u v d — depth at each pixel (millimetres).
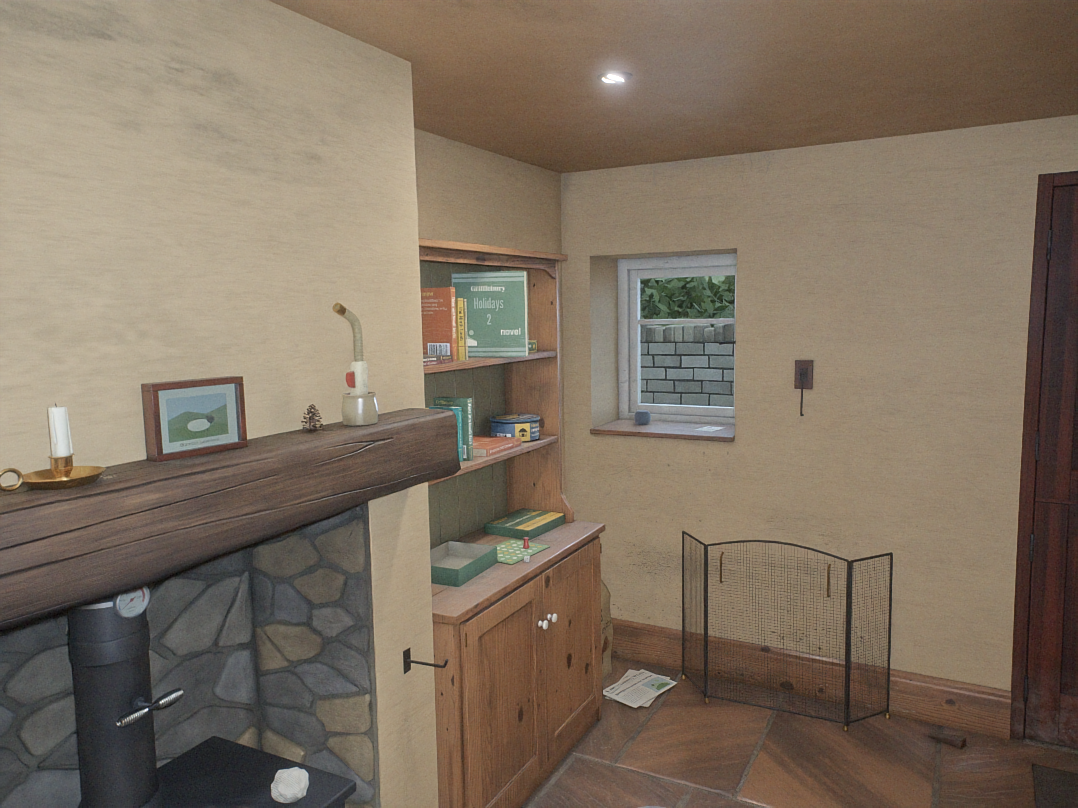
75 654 1481
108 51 1288
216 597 1967
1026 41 1926
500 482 3180
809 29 1788
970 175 2872
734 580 3446
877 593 3181
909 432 3059
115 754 1505
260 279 1570
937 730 3086
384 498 1932
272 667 2066
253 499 1403
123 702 1504
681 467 3497
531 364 3109
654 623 3645
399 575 1997
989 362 2911
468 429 2597
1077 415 2817
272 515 1439
